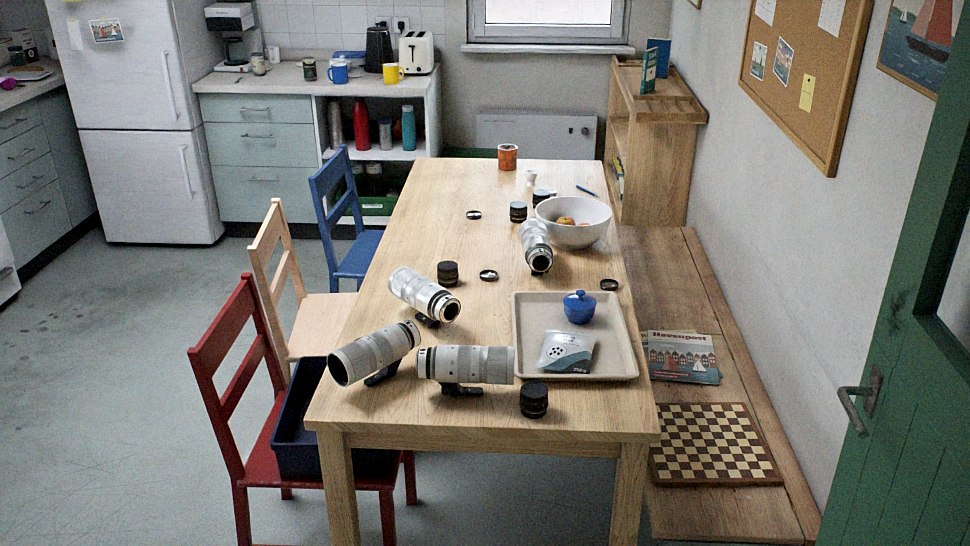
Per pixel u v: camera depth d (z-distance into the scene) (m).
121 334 3.422
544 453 1.758
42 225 3.877
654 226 3.373
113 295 3.740
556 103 4.371
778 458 2.030
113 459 2.688
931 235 1.136
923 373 1.143
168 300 3.695
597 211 2.557
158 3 3.575
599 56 4.235
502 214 2.737
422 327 2.052
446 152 4.306
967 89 1.053
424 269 2.355
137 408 2.946
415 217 2.713
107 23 3.571
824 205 1.888
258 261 2.301
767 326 2.310
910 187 1.463
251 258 2.294
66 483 2.582
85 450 2.731
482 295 2.209
